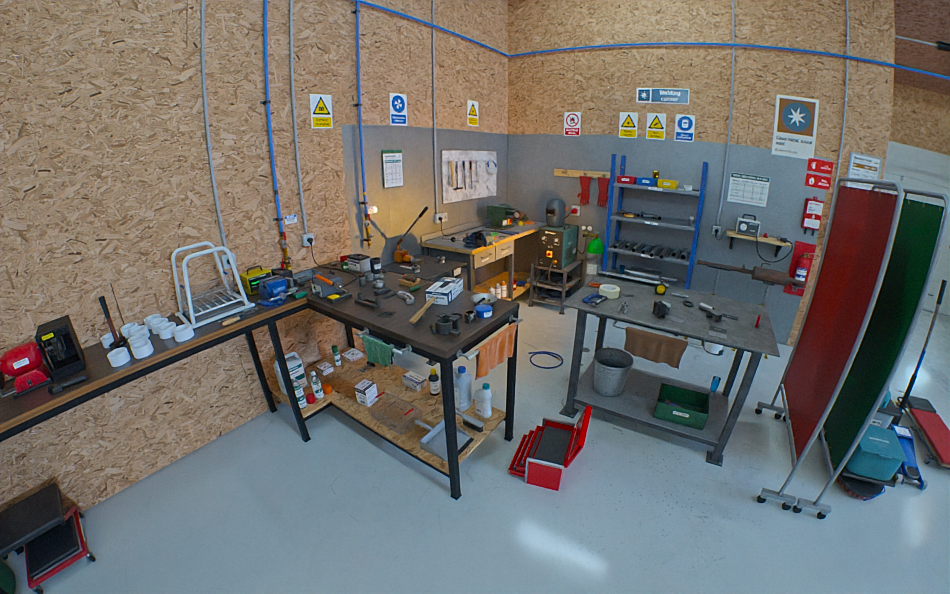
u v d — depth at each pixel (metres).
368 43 2.411
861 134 2.230
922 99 3.139
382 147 2.828
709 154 3.154
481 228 4.099
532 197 4.444
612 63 3.349
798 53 2.313
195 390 1.937
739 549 1.369
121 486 1.520
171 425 1.811
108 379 1.132
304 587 1.268
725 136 3.004
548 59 3.702
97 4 0.937
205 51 1.515
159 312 1.684
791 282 2.778
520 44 3.804
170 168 1.572
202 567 1.243
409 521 1.668
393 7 2.474
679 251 3.616
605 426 2.339
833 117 2.340
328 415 2.429
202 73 1.537
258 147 1.985
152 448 1.704
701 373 2.872
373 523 1.641
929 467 1.438
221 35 1.552
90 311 1.342
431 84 3.081
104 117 1.192
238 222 2.004
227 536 1.437
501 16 3.644
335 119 2.395
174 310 1.761
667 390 2.304
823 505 1.387
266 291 1.840
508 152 4.411
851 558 1.126
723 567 1.300
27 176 0.942
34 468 1.066
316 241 2.534
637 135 3.496
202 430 1.999
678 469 1.926
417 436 2.007
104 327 1.418
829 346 1.458
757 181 2.966
